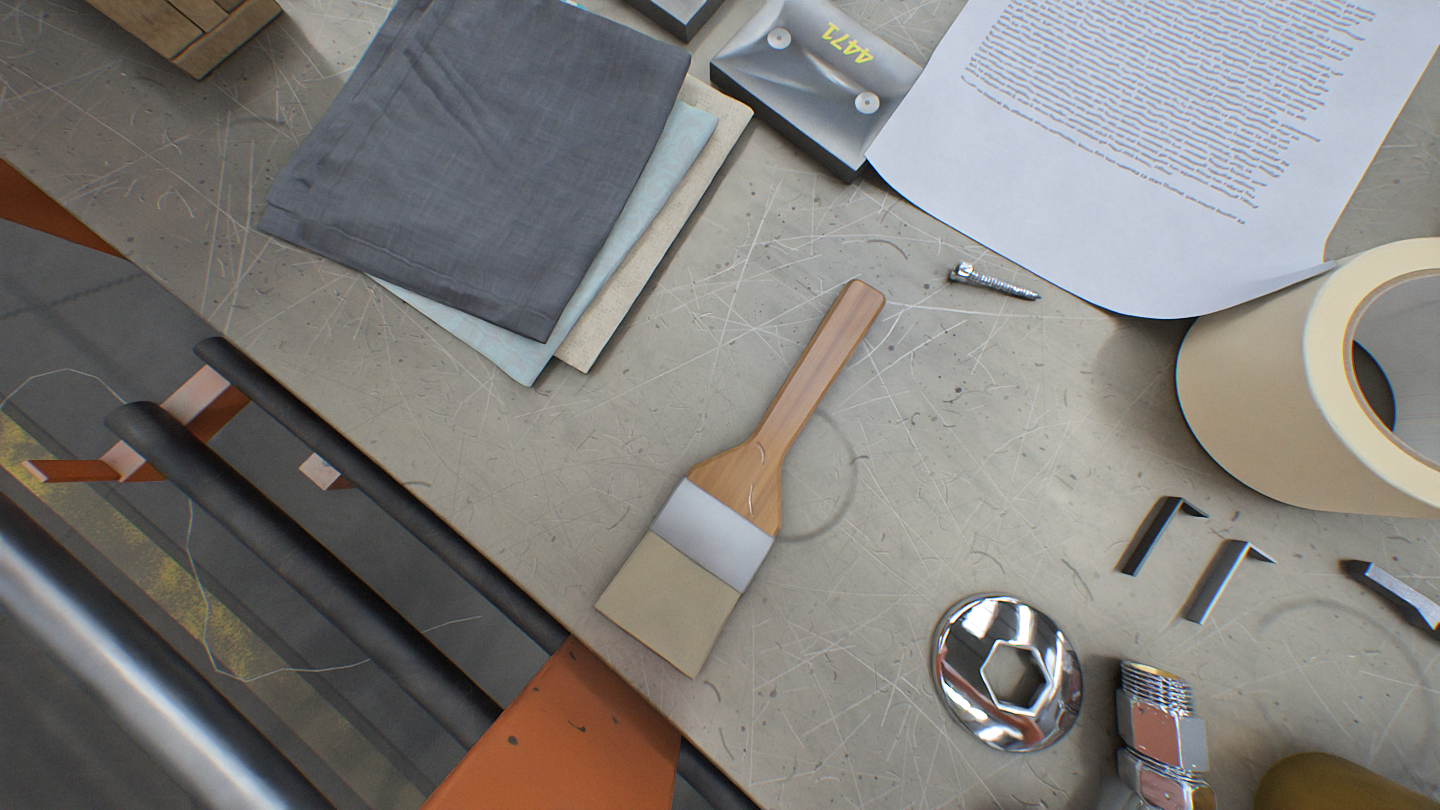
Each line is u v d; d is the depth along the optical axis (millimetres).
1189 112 257
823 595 213
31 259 1196
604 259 228
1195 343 226
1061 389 231
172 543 1078
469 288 227
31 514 1090
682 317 237
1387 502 184
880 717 205
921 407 229
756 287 240
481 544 217
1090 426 228
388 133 240
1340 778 190
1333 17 265
